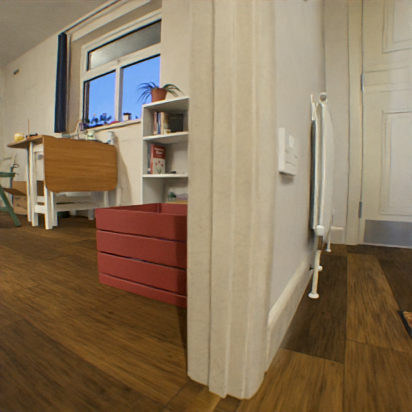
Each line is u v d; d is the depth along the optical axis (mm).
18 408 351
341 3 1435
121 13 2376
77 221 2405
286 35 528
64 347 507
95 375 432
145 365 470
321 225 811
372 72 1391
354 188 1484
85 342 532
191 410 362
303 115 733
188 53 2017
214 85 362
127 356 495
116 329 596
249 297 374
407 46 1288
